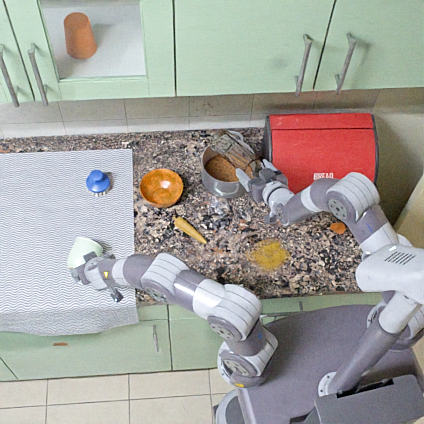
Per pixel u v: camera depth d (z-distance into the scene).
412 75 1.520
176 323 2.113
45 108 1.992
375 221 1.360
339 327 1.579
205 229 2.014
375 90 2.035
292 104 2.065
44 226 2.001
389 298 1.430
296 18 1.337
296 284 1.931
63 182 2.082
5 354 2.255
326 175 2.008
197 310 1.310
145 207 2.047
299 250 1.988
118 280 1.448
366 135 2.009
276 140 1.992
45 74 1.426
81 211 2.031
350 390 1.317
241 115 2.095
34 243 1.971
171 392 2.641
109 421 2.576
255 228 2.021
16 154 2.130
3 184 2.072
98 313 1.907
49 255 1.953
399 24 1.374
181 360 2.468
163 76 1.460
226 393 2.648
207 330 2.194
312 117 2.030
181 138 2.172
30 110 1.995
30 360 2.333
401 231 2.499
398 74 1.514
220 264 1.956
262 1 1.291
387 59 1.466
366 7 1.325
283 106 2.070
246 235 2.008
